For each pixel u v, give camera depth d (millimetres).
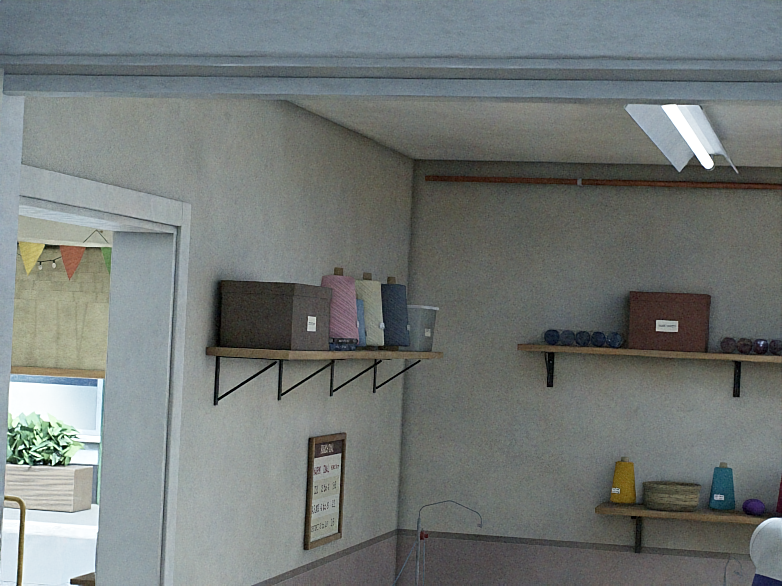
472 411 6534
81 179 3711
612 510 6171
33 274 7017
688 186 6344
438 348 6573
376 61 1145
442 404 6562
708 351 6336
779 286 6285
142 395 4276
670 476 6354
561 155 6240
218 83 1217
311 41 1144
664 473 6360
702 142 5253
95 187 3782
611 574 6393
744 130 5297
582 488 6428
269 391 5041
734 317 6319
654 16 1089
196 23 1161
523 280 6505
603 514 6407
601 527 6407
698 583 6318
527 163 6516
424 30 1125
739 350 6171
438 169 6595
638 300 6208
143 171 4073
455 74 1161
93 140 3797
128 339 4289
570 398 6449
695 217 6363
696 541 6325
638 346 6203
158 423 4263
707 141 5222
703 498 6324
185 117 4318
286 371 5189
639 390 6391
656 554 6357
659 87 1145
